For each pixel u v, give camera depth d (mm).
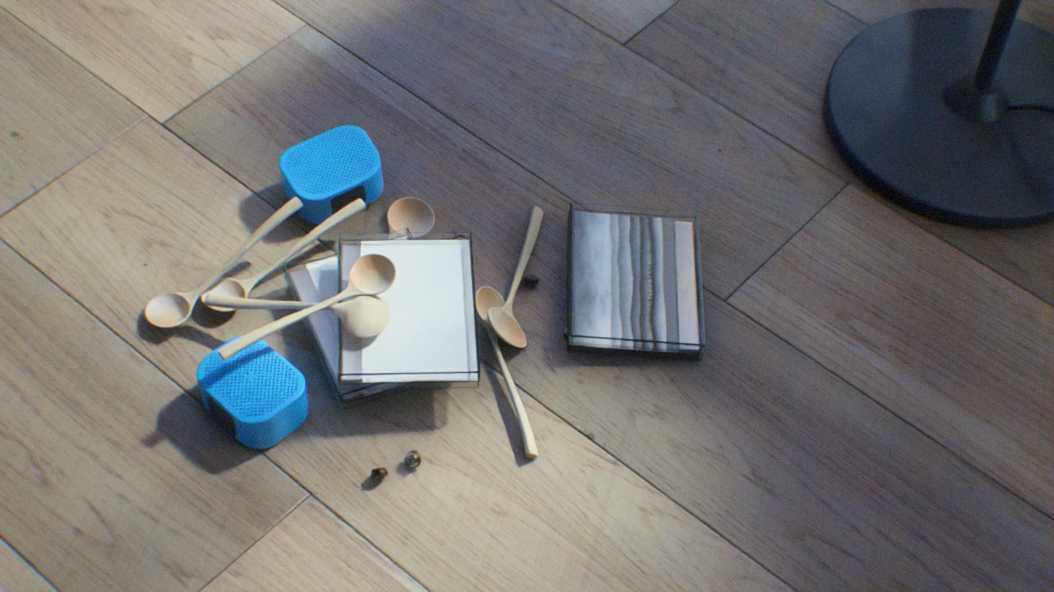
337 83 1629
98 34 1663
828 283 1488
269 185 1546
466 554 1315
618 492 1352
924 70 1617
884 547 1326
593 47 1666
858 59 1631
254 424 1339
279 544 1317
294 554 1312
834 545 1326
